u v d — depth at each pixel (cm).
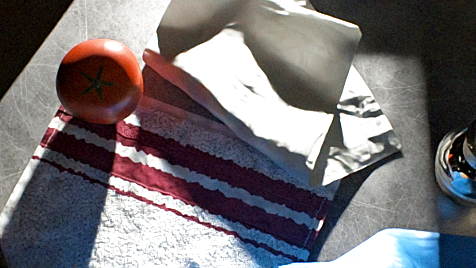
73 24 94.2
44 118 90.9
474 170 84.3
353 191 89.6
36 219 87.3
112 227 87.3
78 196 88.1
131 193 88.4
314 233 87.8
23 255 86.2
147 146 89.9
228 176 89.3
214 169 89.4
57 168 88.9
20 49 189.0
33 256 86.2
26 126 90.6
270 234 87.6
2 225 87.0
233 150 90.1
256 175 89.4
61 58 93.0
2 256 84.4
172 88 92.4
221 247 87.1
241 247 87.1
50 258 86.2
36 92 91.8
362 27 95.2
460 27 95.5
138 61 93.2
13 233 86.8
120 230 87.2
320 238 88.1
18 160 89.5
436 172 87.5
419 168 90.6
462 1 96.5
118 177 88.9
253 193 88.8
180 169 89.3
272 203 88.6
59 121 90.4
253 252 87.0
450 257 87.4
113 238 87.0
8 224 87.1
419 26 95.4
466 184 84.8
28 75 92.3
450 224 88.9
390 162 90.7
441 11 96.0
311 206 88.6
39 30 190.5
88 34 93.9
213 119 91.5
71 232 87.0
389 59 94.1
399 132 91.7
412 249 86.4
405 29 95.3
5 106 91.2
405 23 95.5
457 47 94.8
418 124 92.0
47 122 90.8
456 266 87.1
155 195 88.4
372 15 95.6
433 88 93.3
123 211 87.8
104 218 87.6
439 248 87.6
